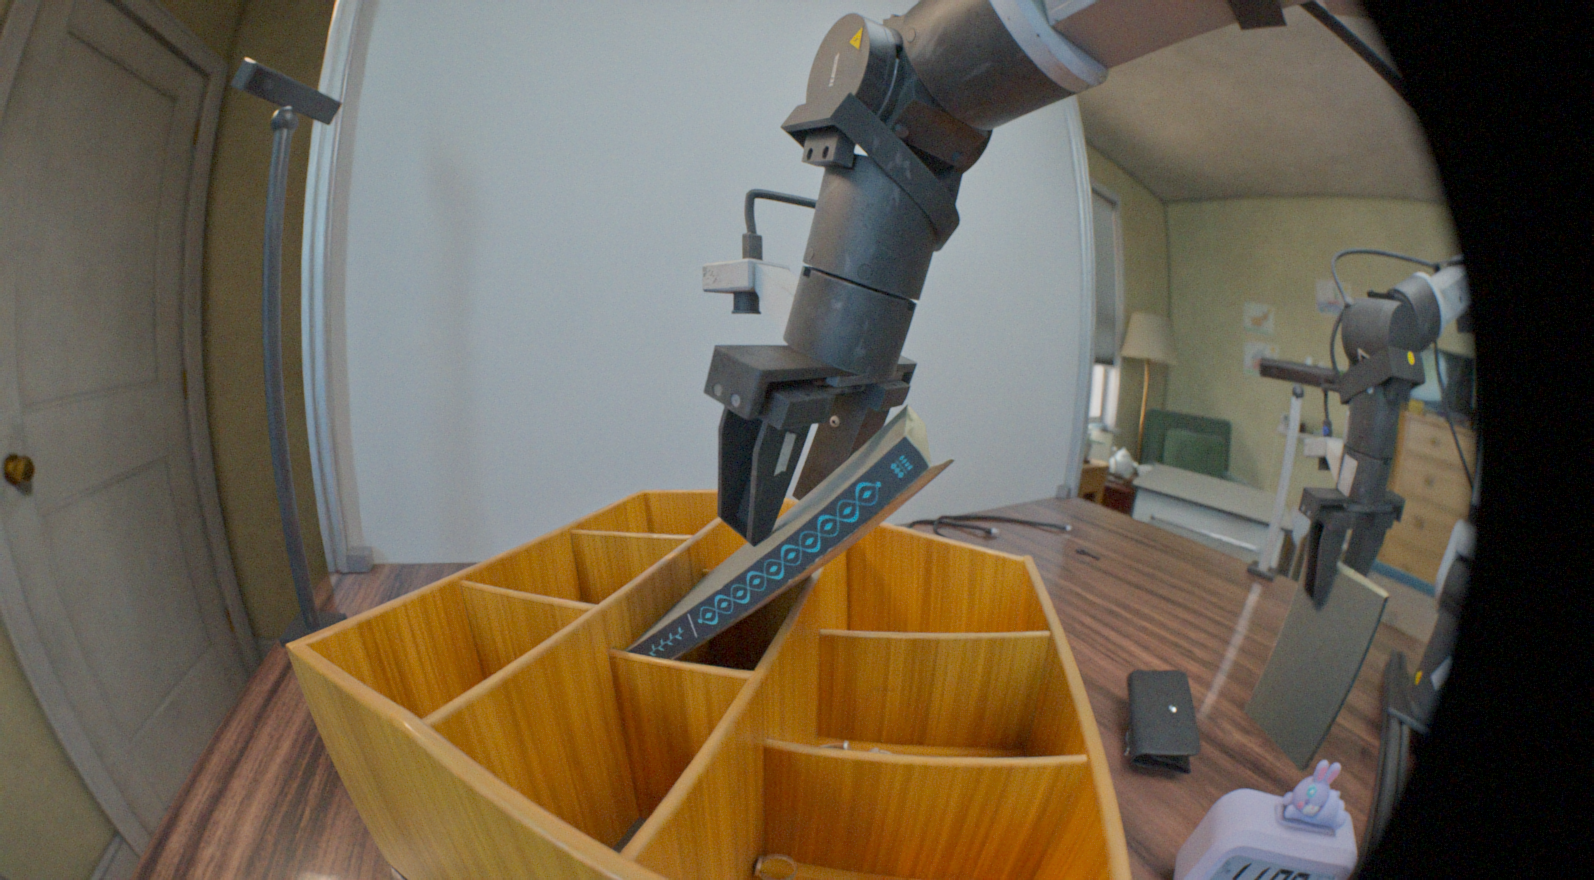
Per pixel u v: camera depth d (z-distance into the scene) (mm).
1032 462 832
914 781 156
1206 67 701
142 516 916
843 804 174
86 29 402
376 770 162
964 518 781
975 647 230
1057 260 762
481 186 559
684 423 666
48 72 355
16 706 360
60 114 444
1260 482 1492
